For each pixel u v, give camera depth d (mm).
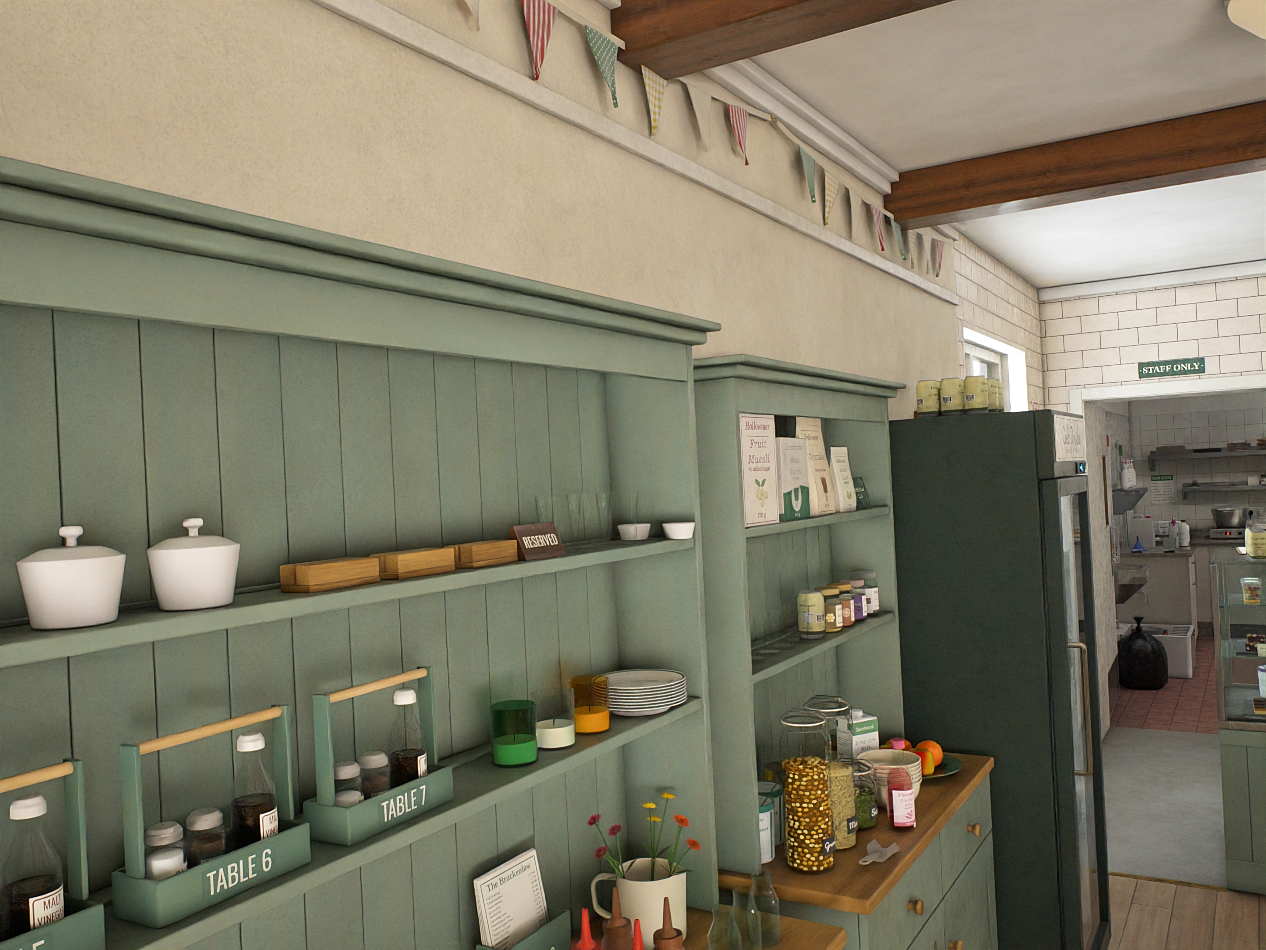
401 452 1521
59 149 1120
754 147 2714
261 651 1294
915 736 3014
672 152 2285
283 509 1333
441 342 1338
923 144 3324
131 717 1143
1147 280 5918
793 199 2932
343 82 1479
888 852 2110
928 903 2285
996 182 3455
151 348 1183
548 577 1819
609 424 2005
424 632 1545
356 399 1450
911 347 3877
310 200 1417
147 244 984
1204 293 5806
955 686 2952
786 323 2847
